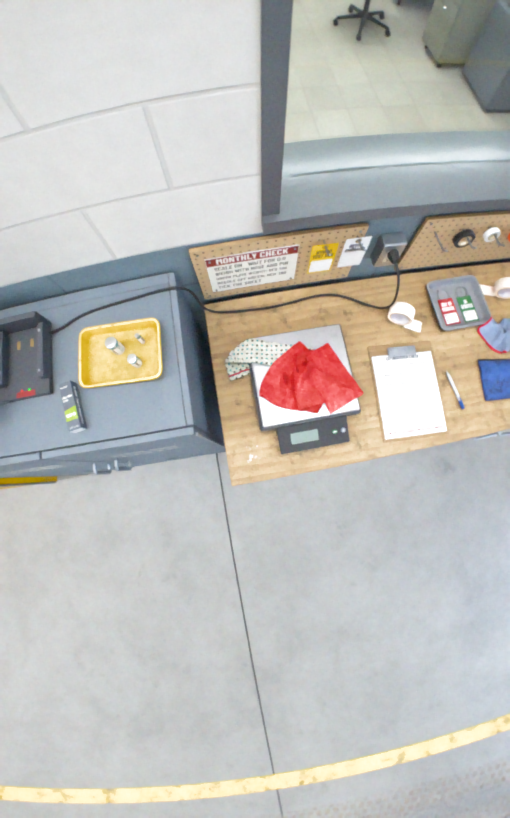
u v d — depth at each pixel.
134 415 0.909
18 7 0.330
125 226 0.783
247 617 1.802
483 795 1.537
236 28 0.417
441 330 1.181
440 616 1.781
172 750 1.640
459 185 0.850
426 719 1.656
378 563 1.852
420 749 1.618
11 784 1.570
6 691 1.699
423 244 1.050
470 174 0.859
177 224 0.815
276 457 1.099
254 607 1.813
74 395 0.892
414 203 0.837
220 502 1.934
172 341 0.950
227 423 1.123
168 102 0.512
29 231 0.721
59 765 1.608
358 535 1.886
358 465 1.967
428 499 1.920
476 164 0.867
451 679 1.701
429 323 1.186
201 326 1.437
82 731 1.658
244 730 1.666
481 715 1.648
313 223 0.857
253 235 0.913
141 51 0.424
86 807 1.552
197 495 1.944
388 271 1.235
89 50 0.405
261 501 1.933
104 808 1.554
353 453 1.098
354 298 1.208
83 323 0.966
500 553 1.844
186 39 0.420
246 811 1.557
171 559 1.871
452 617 1.777
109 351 0.943
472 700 1.670
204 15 0.393
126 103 0.497
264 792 1.583
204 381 1.284
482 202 0.848
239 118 0.566
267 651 1.761
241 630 1.787
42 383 0.910
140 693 1.711
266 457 1.099
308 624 1.789
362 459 1.094
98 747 1.638
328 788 1.582
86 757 1.623
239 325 1.191
